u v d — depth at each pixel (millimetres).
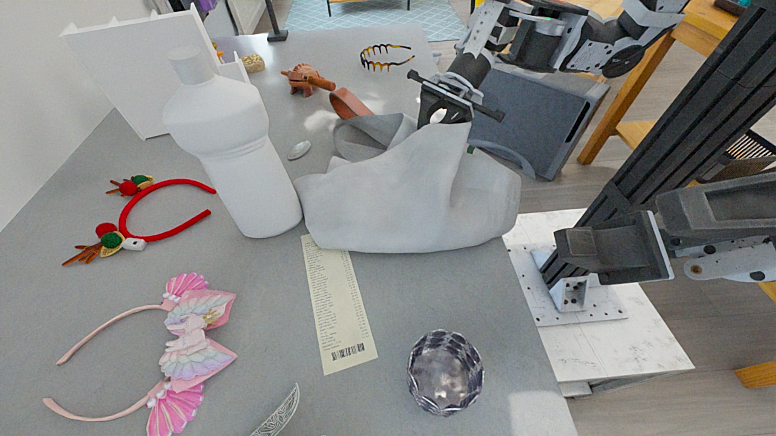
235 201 382
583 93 1263
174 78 574
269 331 369
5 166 504
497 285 393
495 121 1622
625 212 485
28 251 464
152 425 308
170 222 488
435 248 395
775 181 119
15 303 409
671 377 1019
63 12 619
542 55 459
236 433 306
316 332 366
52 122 583
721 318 1132
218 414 317
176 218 493
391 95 701
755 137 1217
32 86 553
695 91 375
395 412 310
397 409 312
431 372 322
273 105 698
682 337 1096
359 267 419
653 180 433
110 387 338
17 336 380
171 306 385
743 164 1150
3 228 496
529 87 1390
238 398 325
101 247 455
